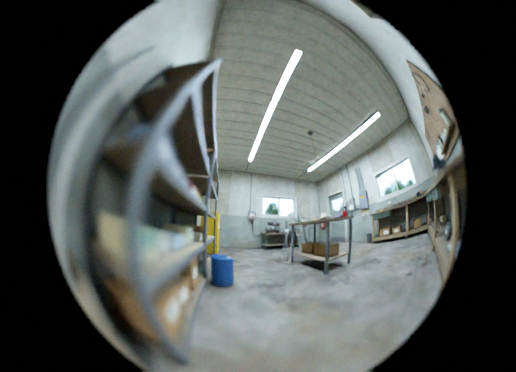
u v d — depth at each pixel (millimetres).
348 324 211
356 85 1089
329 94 1604
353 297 511
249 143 3461
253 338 317
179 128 655
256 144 3352
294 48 835
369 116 1664
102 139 140
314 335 255
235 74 1438
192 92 419
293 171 5092
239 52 986
